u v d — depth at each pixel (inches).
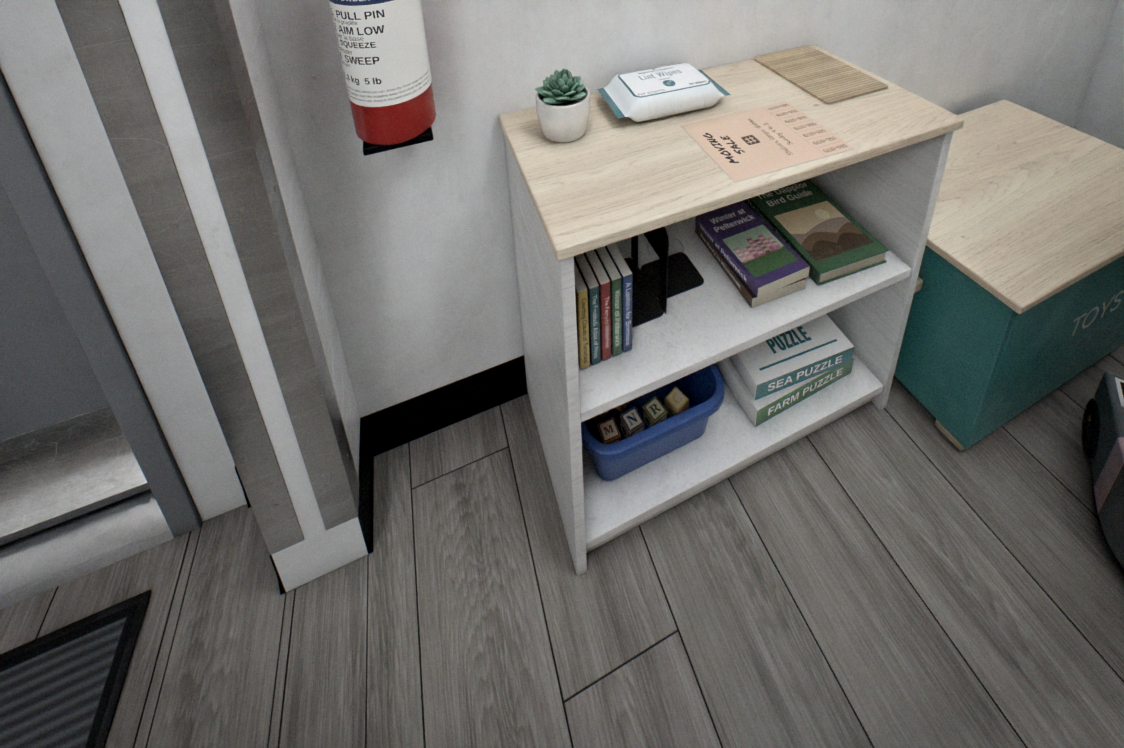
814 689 27.05
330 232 31.51
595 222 23.93
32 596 31.32
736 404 37.81
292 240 26.19
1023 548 31.93
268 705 27.12
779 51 40.20
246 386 25.92
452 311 36.70
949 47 48.44
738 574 31.24
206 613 30.40
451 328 37.13
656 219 24.11
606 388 28.19
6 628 30.08
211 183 22.41
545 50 33.07
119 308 28.36
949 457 36.54
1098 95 59.87
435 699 27.13
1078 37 56.31
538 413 37.22
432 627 29.57
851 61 44.04
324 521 30.46
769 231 36.20
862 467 36.14
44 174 25.05
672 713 26.47
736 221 37.19
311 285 28.80
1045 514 33.43
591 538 31.00
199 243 22.95
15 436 31.53
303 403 27.45
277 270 24.66
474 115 32.64
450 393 38.82
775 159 27.83
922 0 44.99
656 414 35.94
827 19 41.46
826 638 28.71
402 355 36.28
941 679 27.22
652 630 29.20
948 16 46.98
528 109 33.58
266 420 27.01
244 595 31.06
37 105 24.22
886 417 39.08
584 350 28.68
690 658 28.18
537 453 37.57
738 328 31.25
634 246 35.69
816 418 36.76
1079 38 56.45
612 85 33.62
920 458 36.54
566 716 26.50
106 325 28.07
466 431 39.09
